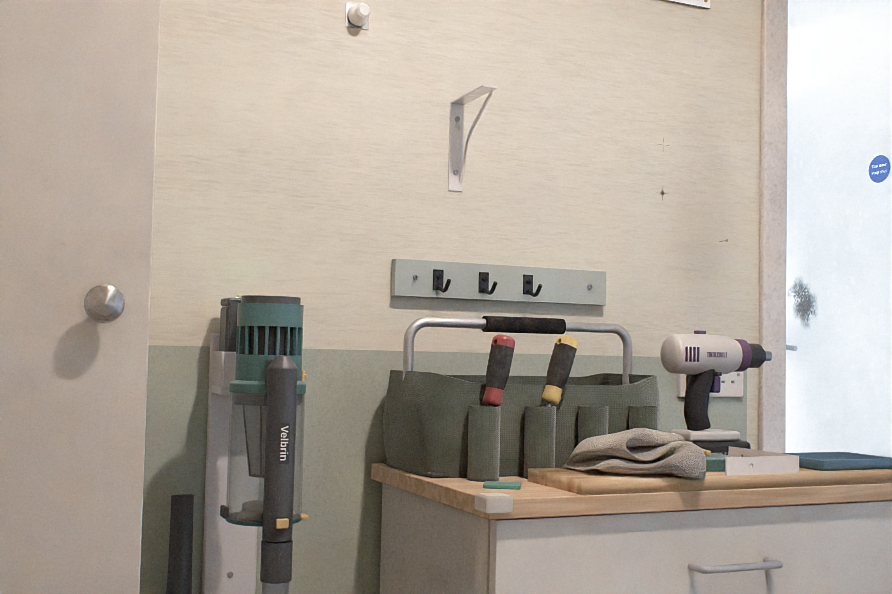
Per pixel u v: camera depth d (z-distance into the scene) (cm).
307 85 165.6
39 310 106.3
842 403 301.6
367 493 167.1
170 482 154.7
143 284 110.6
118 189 109.9
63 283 107.3
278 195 163.0
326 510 164.3
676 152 194.3
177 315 156.0
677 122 194.7
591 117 187.0
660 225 192.2
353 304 167.4
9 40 106.1
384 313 169.5
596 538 135.2
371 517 167.2
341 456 165.6
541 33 183.5
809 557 149.5
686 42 196.2
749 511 145.4
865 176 297.2
